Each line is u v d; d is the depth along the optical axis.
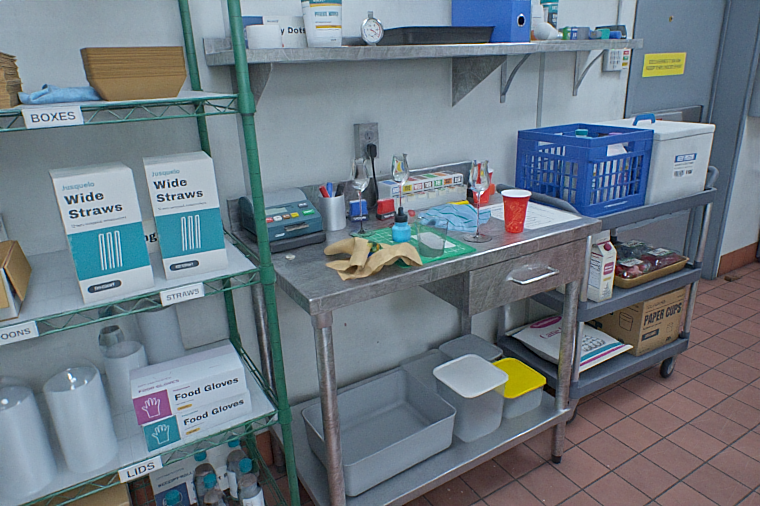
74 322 1.410
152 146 1.391
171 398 1.147
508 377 1.768
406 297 1.998
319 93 1.593
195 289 1.077
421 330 2.086
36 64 1.215
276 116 1.543
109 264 1.003
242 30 0.986
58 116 0.874
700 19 2.761
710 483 1.715
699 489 1.693
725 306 2.899
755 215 3.329
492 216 1.592
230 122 1.479
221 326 1.635
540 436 1.960
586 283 1.774
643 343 2.128
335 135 1.659
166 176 1.035
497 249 1.320
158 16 1.316
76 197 0.942
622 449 1.879
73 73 1.257
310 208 1.424
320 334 1.150
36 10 1.188
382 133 1.746
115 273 1.014
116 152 1.351
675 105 2.854
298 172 1.628
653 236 3.096
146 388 1.139
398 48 1.347
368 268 1.185
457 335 2.202
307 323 1.797
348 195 1.710
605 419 2.037
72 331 1.413
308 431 1.570
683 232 3.261
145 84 0.956
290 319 1.758
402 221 1.368
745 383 2.222
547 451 1.884
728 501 1.644
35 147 1.258
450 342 1.999
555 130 2.006
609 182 1.764
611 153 1.830
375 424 1.706
